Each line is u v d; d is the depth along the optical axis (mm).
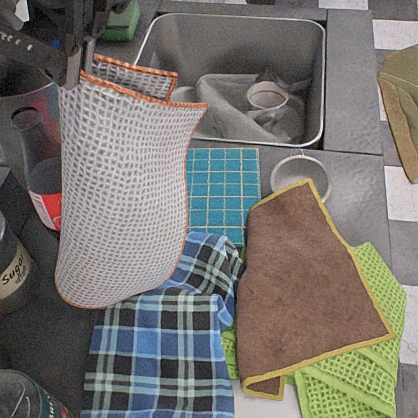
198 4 853
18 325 485
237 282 492
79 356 462
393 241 1512
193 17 836
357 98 678
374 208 557
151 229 382
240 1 2444
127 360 448
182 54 897
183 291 460
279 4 2411
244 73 908
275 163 608
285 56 865
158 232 391
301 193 528
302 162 562
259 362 428
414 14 2304
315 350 431
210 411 412
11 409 340
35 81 527
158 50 858
